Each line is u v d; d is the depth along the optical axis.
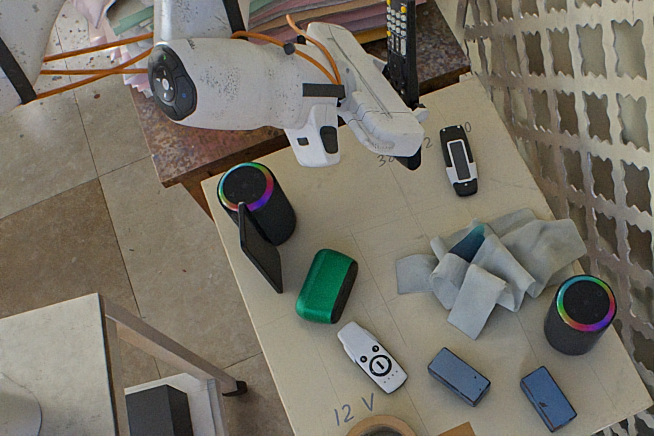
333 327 0.807
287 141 0.963
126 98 1.815
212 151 0.891
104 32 0.820
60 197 1.731
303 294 0.773
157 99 0.535
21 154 1.765
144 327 1.088
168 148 0.892
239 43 0.538
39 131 1.785
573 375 0.797
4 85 0.444
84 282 1.668
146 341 1.100
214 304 1.658
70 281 1.668
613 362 0.802
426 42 0.944
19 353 0.922
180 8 0.533
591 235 1.016
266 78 0.550
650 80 0.731
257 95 0.550
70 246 1.694
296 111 0.594
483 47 1.143
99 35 0.819
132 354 1.620
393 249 0.835
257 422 1.582
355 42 0.696
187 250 1.695
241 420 1.583
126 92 1.820
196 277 1.676
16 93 0.458
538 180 1.130
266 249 0.760
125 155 1.766
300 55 0.568
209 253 1.694
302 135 0.636
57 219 1.714
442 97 0.896
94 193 1.735
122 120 1.796
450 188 0.859
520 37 0.994
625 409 0.787
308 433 0.773
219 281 1.674
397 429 0.728
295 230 0.840
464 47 1.226
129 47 0.803
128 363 1.614
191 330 1.639
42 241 1.697
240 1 0.555
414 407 0.783
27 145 1.773
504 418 0.782
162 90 0.526
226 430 1.387
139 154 1.768
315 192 0.854
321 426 0.776
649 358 1.217
